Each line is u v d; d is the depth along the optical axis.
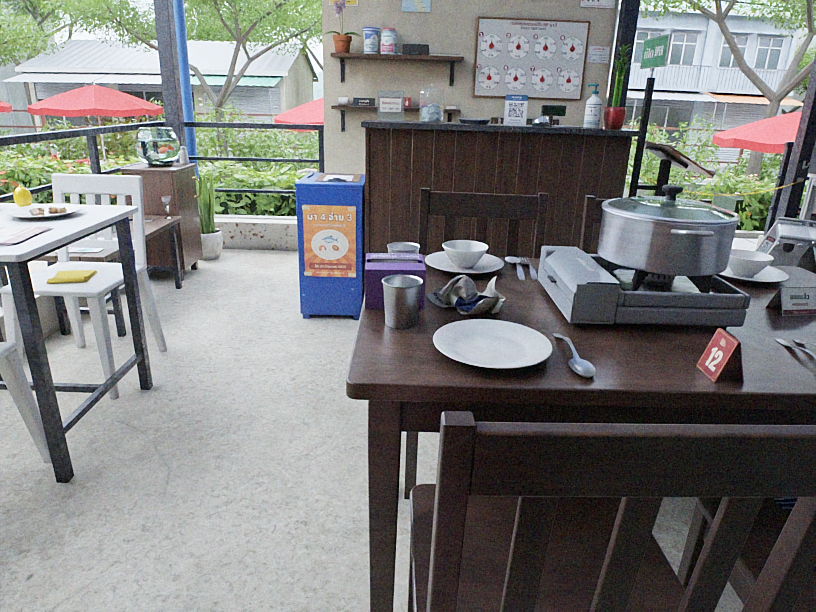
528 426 0.511
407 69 3.944
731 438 0.509
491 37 3.856
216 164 5.620
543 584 0.861
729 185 5.949
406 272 1.100
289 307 3.229
